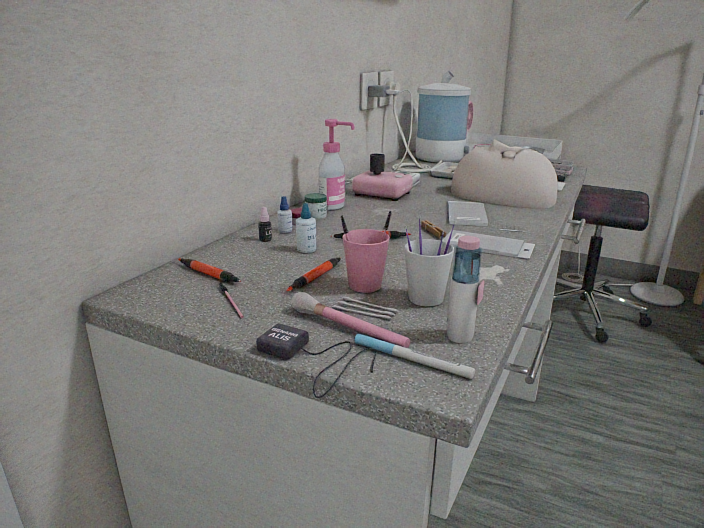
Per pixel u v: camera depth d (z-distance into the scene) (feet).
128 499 2.571
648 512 4.284
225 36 2.661
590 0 7.665
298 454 1.863
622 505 4.362
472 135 6.590
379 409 1.620
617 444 5.066
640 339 6.937
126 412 2.295
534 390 5.653
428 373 1.710
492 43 7.438
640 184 8.202
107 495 2.487
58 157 1.973
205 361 1.922
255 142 3.044
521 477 4.685
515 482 4.630
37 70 1.834
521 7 8.126
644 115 7.855
